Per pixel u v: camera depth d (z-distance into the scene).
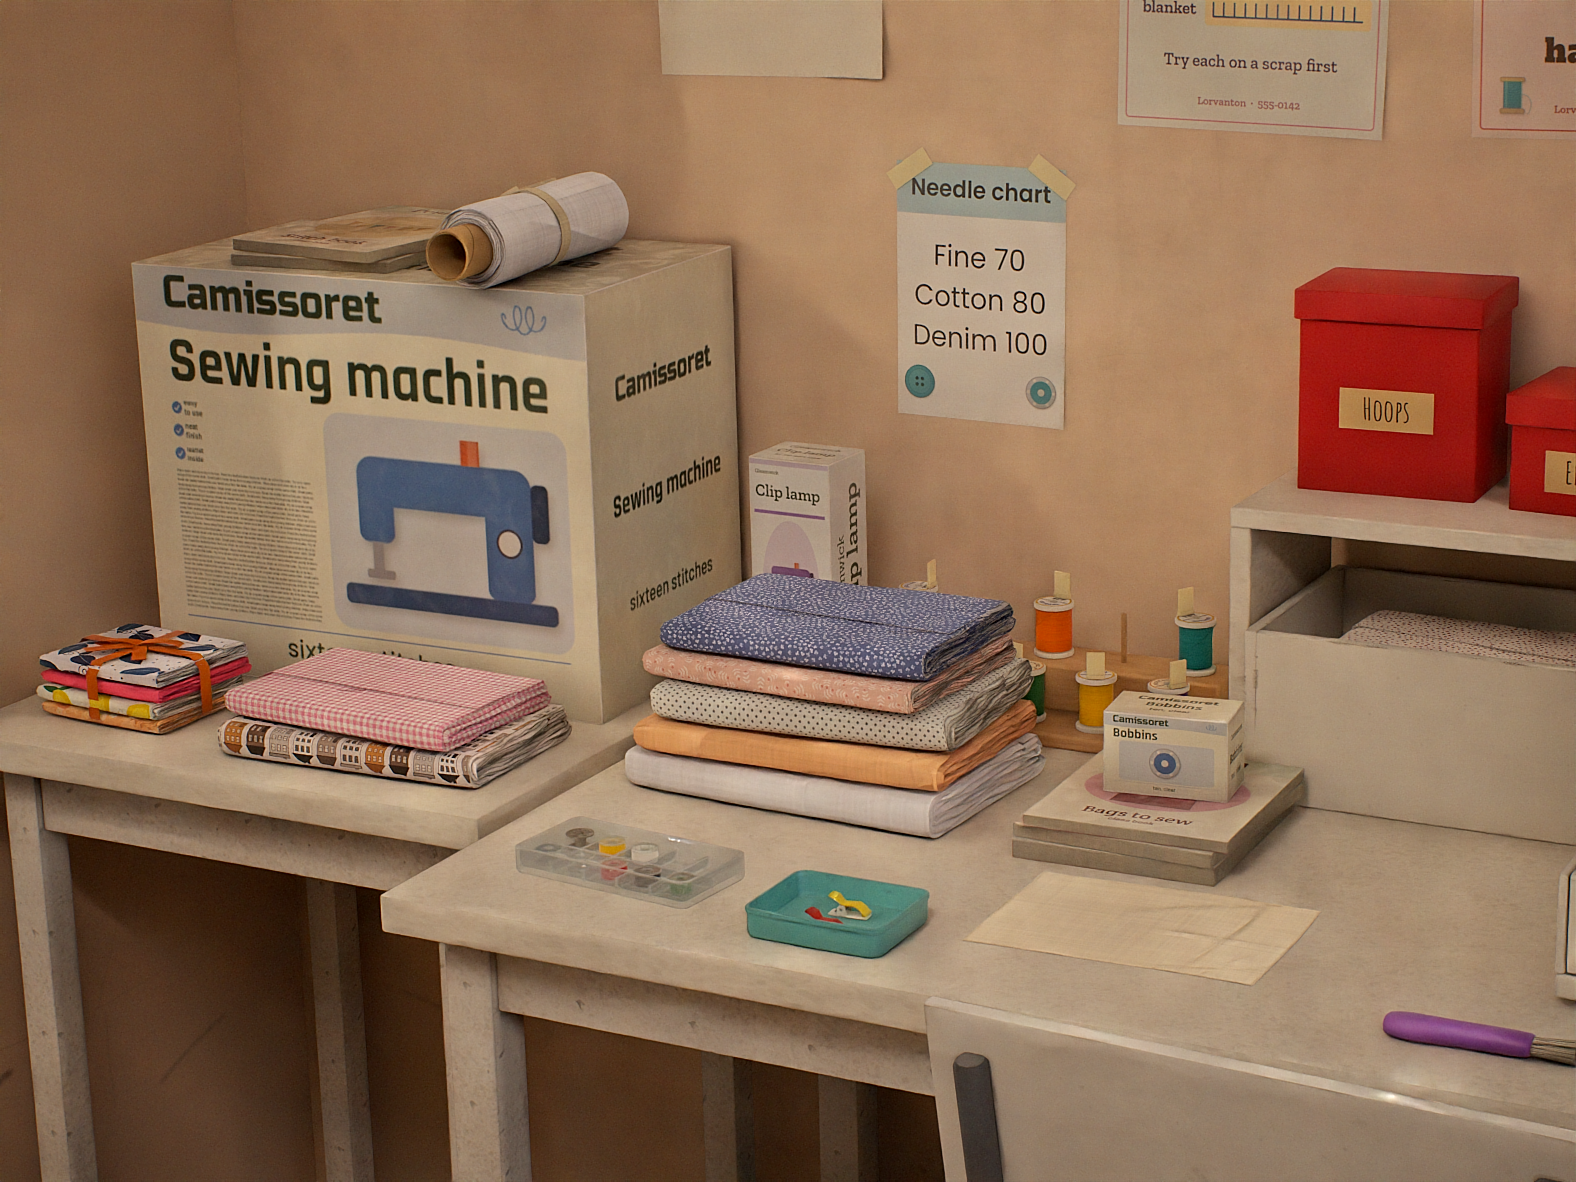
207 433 2.697
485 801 2.412
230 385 2.673
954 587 2.692
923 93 2.593
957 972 2.065
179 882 2.966
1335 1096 1.627
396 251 2.619
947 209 2.605
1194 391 2.543
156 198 2.836
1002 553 2.662
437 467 2.596
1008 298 2.598
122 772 2.535
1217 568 2.572
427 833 2.401
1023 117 2.556
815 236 2.672
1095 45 2.511
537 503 2.559
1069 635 2.555
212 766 2.510
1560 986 1.981
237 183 2.933
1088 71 2.519
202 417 2.695
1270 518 2.327
